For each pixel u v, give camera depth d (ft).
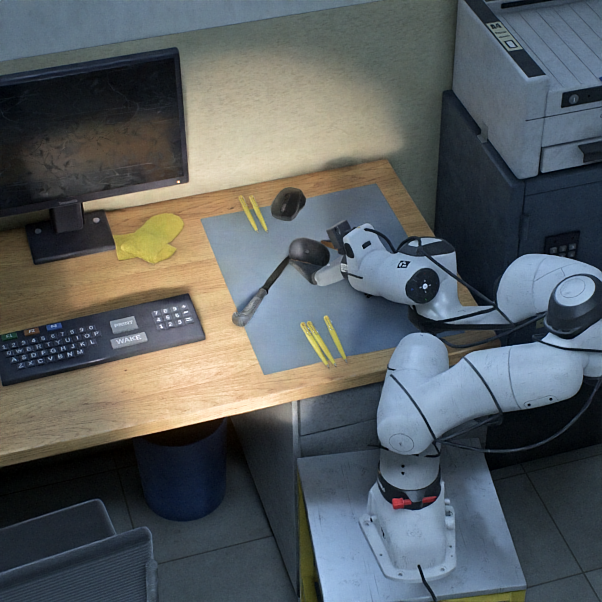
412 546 8.163
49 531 8.906
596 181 9.554
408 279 8.193
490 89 9.486
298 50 9.703
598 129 9.271
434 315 8.527
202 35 9.396
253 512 10.992
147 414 8.420
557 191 9.491
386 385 7.802
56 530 8.912
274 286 9.352
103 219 9.877
